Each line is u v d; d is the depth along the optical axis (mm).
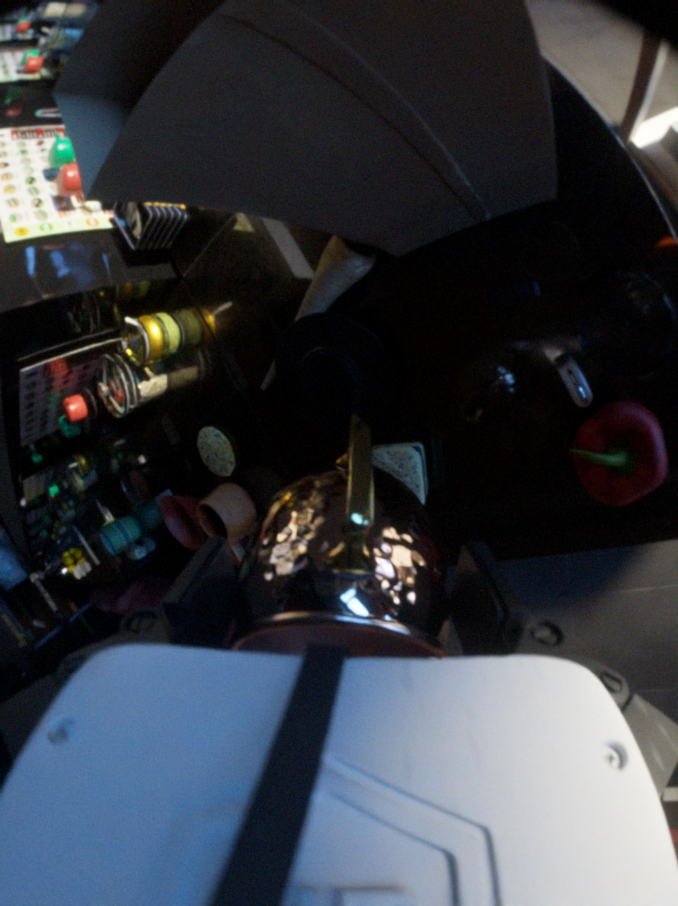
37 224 235
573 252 169
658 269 131
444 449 336
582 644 1084
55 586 6402
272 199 115
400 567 107
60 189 221
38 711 60
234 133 65
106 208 301
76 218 272
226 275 356
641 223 118
